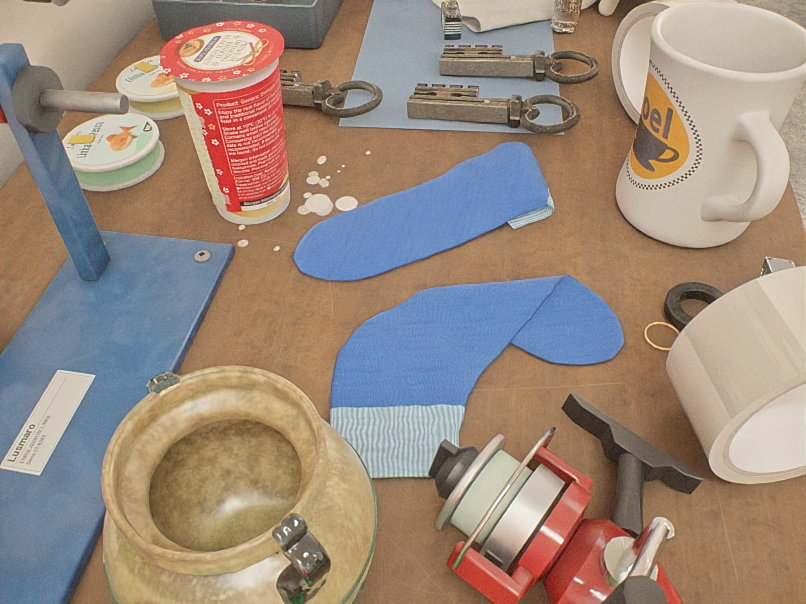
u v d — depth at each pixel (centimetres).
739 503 32.3
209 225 46.6
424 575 30.4
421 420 35.6
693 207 41.8
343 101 56.6
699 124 38.2
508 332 39.1
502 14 63.7
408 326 39.7
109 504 22.9
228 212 46.0
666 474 32.3
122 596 24.6
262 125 41.5
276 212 46.7
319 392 37.2
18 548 30.7
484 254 44.1
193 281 41.9
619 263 43.3
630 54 52.7
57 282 42.2
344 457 27.3
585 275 42.6
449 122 54.1
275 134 42.8
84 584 30.4
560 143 52.0
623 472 31.5
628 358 38.3
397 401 36.4
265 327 40.4
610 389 36.9
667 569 30.3
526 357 38.5
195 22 62.5
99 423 35.2
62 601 29.2
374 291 42.1
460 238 44.8
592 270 42.9
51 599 29.1
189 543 31.0
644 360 38.1
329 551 24.7
